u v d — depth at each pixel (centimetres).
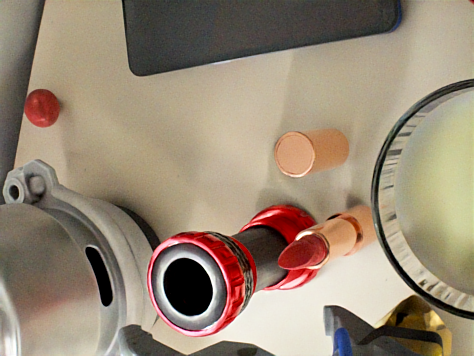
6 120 45.6
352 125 33.1
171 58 37.0
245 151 36.3
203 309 29.4
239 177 36.7
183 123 38.1
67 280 31.7
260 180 36.0
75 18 41.5
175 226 39.2
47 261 31.4
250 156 36.2
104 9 40.2
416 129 21.6
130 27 38.2
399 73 31.6
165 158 39.0
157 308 28.8
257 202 36.3
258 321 37.0
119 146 40.7
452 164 21.3
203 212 38.1
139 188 40.2
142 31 37.8
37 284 30.4
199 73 37.3
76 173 42.7
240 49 34.7
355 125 33.0
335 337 19.5
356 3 31.3
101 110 41.1
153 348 22.4
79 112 42.1
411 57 31.2
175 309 28.4
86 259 34.0
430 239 21.9
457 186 21.3
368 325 23.1
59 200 36.6
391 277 32.8
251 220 35.3
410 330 20.3
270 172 35.7
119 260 34.5
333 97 33.4
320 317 35.1
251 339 37.4
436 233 21.8
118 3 39.6
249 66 35.6
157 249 28.5
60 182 43.6
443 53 30.4
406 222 22.2
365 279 33.6
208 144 37.4
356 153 33.1
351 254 31.0
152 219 40.0
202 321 27.7
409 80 31.4
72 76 42.1
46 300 30.5
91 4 40.7
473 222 21.1
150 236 39.1
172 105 38.4
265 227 33.0
